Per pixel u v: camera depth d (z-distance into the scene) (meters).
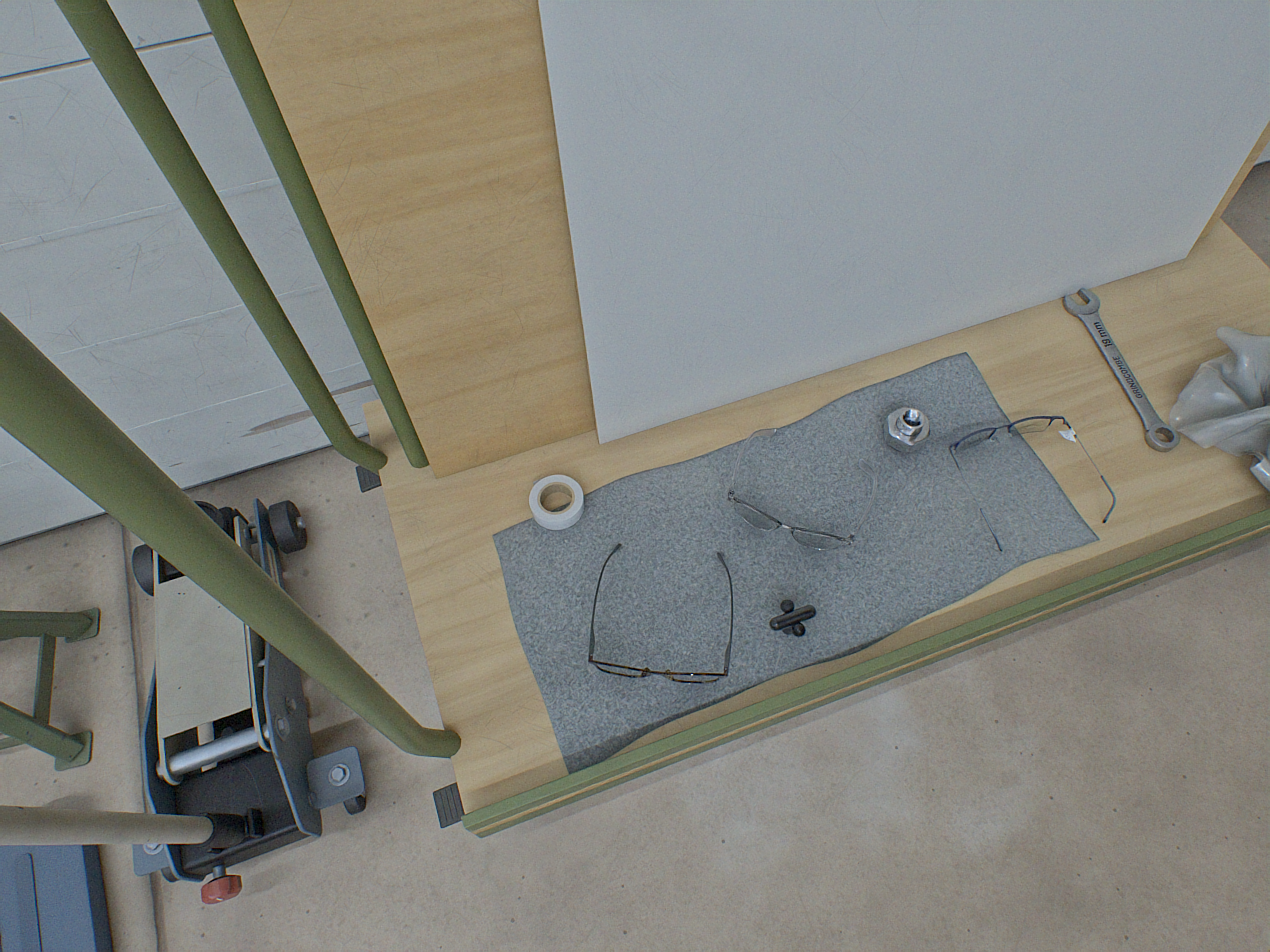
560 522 0.918
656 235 0.776
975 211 0.903
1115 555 0.913
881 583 0.899
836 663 0.858
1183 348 1.047
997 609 0.885
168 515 0.354
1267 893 0.922
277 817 0.877
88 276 0.831
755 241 0.825
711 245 0.809
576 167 0.693
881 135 0.779
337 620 1.083
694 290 0.847
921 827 0.957
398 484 0.964
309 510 1.160
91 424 0.302
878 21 0.687
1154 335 1.057
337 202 0.656
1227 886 0.925
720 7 0.631
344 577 1.111
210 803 0.884
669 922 0.913
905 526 0.931
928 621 0.879
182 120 0.736
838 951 0.898
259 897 0.929
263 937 0.910
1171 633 1.064
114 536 1.144
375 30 0.569
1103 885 0.927
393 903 0.924
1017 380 1.026
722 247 0.816
